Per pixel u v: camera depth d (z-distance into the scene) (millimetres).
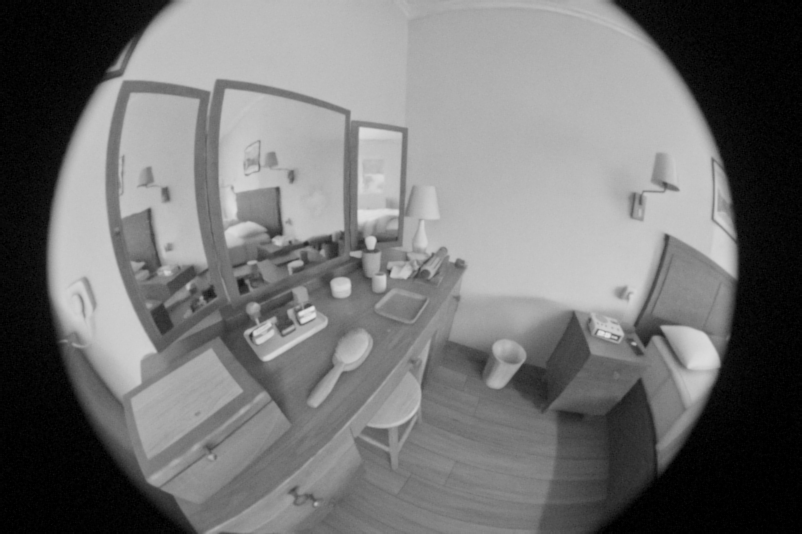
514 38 494
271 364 340
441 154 1005
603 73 306
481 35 577
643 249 510
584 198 673
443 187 1065
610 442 331
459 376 1120
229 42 190
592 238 699
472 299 1174
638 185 450
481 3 415
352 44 526
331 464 250
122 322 167
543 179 768
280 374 321
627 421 312
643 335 517
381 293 655
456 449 661
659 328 429
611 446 301
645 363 328
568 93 509
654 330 458
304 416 248
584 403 548
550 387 762
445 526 279
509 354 1071
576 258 776
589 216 682
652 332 468
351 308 565
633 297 554
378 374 352
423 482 510
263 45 277
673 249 337
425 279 739
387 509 382
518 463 509
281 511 125
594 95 421
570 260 798
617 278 645
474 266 1110
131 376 156
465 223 1064
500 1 342
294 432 216
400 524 308
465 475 519
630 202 511
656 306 448
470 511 332
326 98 565
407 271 768
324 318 490
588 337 600
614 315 680
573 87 474
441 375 1137
